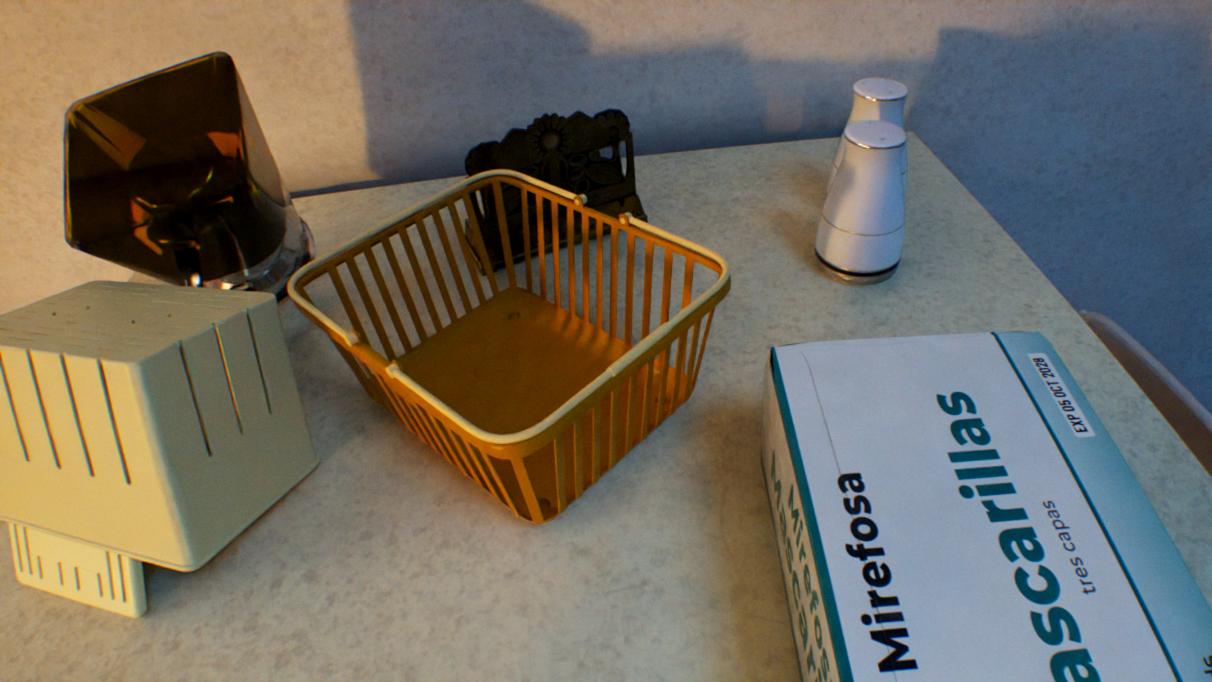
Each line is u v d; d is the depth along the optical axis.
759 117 0.593
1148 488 0.308
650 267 0.350
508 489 0.331
